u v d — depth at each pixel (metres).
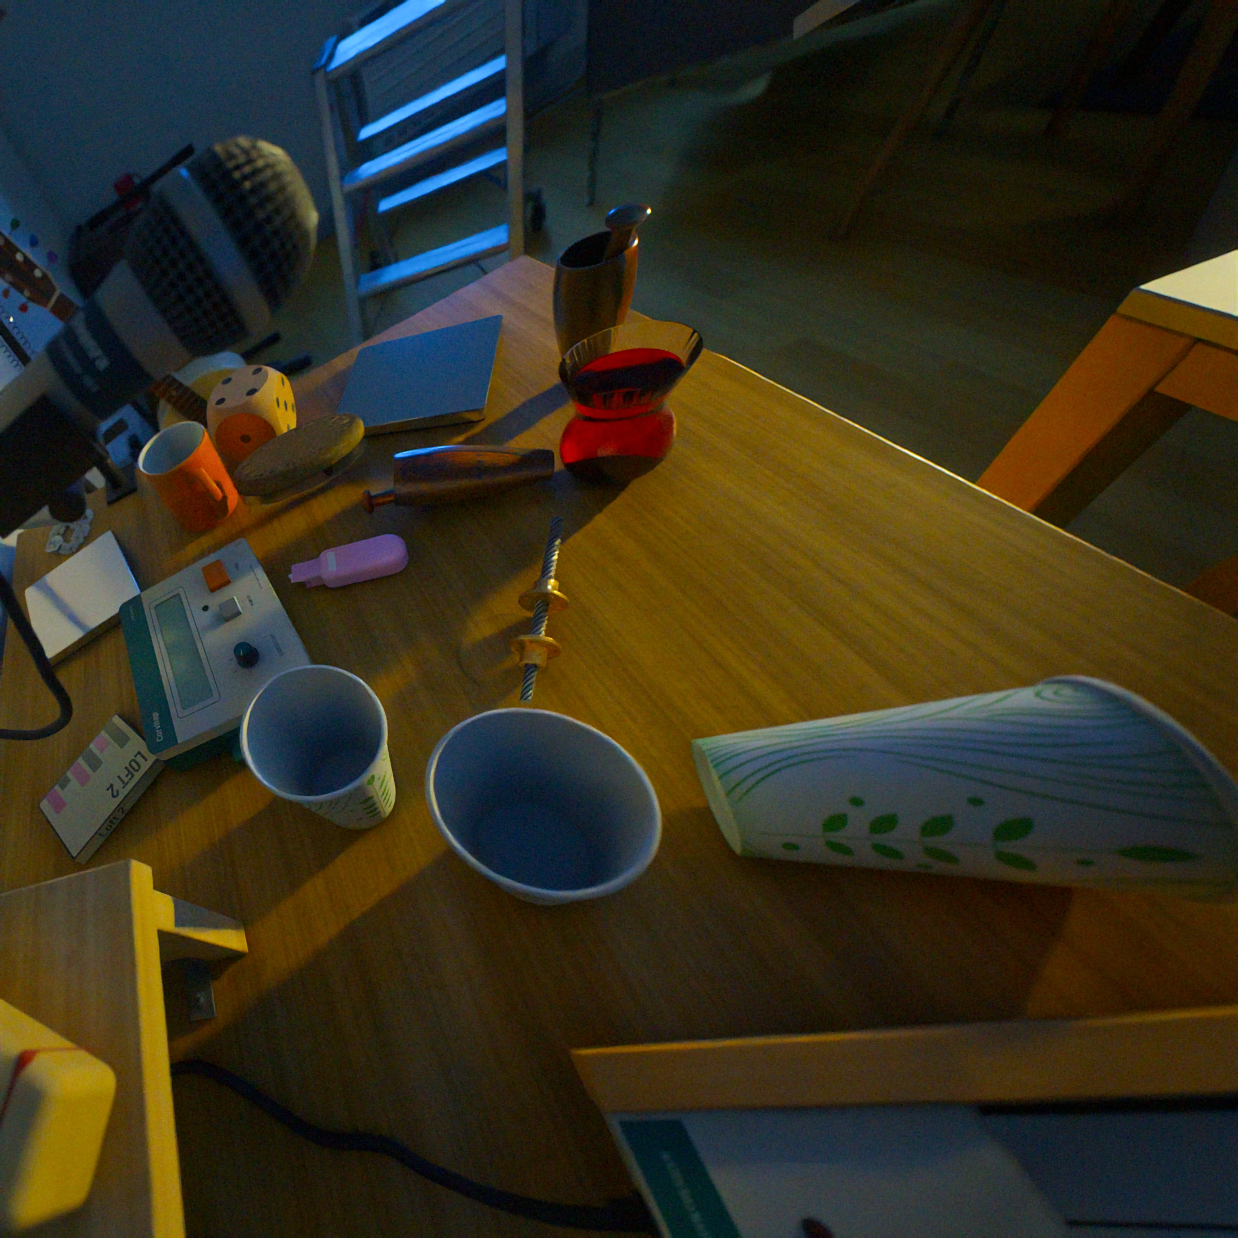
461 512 0.441
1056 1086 0.157
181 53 1.980
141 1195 0.172
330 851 0.349
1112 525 0.749
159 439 0.576
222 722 0.389
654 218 1.501
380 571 0.435
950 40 0.938
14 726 0.572
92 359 0.171
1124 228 0.934
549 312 0.514
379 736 0.317
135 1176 0.175
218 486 0.554
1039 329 0.915
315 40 1.986
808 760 0.223
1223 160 0.916
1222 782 0.164
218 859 0.383
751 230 1.318
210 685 0.413
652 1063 0.195
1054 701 0.195
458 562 0.417
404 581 0.432
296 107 2.121
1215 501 0.714
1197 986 0.187
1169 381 0.314
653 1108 0.190
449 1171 0.237
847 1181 0.166
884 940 0.224
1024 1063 0.161
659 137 1.679
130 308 0.163
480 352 0.509
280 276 0.156
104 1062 0.198
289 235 0.150
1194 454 0.747
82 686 0.553
